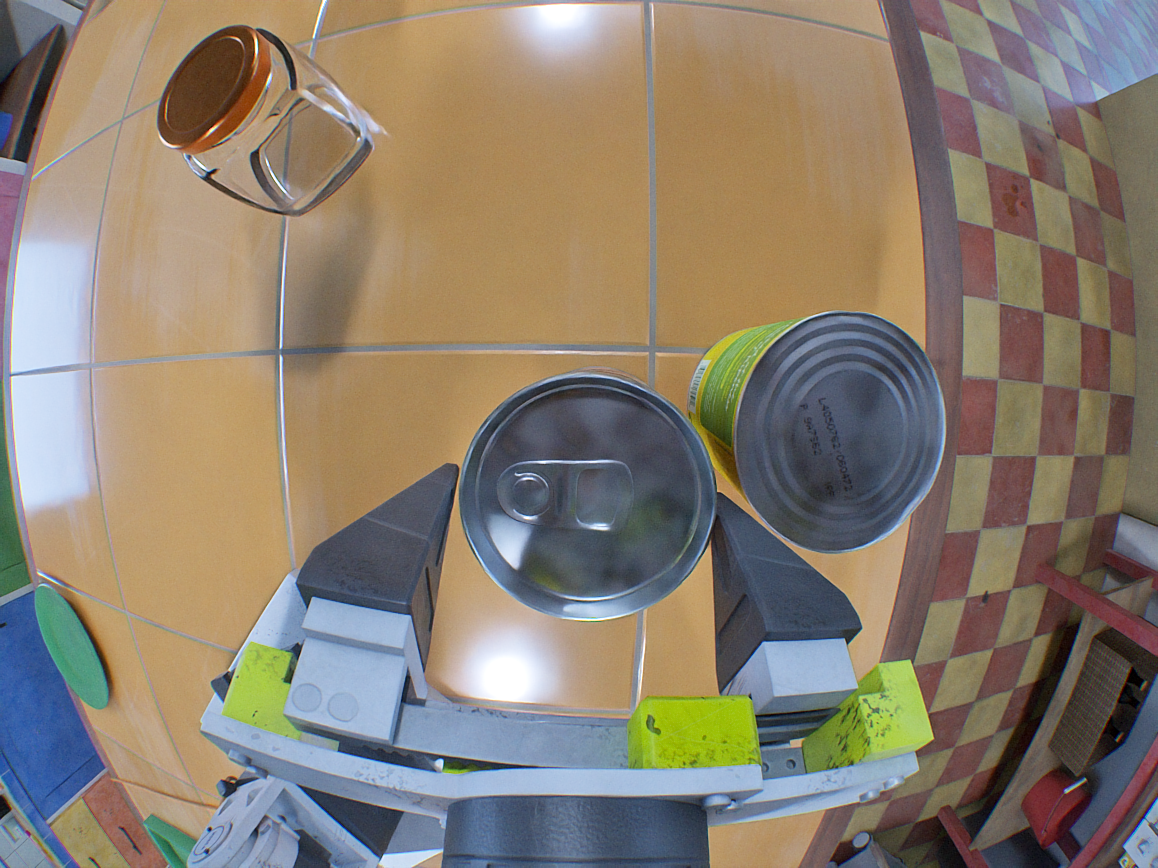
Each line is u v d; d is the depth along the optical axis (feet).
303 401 0.867
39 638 3.007
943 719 3.877
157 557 0.946
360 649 0.321
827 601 0.376
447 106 0.785
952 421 0.792
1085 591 2.825
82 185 0.849
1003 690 3.799
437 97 0.784
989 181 3.236
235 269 0.846
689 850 0.231
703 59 0.745
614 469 0.491
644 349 0.817
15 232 0.886
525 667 0.901
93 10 0.769
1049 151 3.086
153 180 0.835
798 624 0.352
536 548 0.512
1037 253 3.269
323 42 0.777
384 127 0.796
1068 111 2.954
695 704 0.292
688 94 0.757
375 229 0.821
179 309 0.865
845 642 0.354
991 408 3.497
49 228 0.872
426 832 0.906
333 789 0.295
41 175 0.855
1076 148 3.024
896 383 0.478
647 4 0.735
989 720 3.853
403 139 0.798
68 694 3.216
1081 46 2.707
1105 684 2.363
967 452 3.561
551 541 0.510
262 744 0.258
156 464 0.913
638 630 0.876
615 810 0.236
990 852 3.182
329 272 0.835
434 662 0.913
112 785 3.356
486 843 0.227
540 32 0.756
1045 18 2.743
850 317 0.474
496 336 0.830
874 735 0.289
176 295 0.862
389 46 0.774
